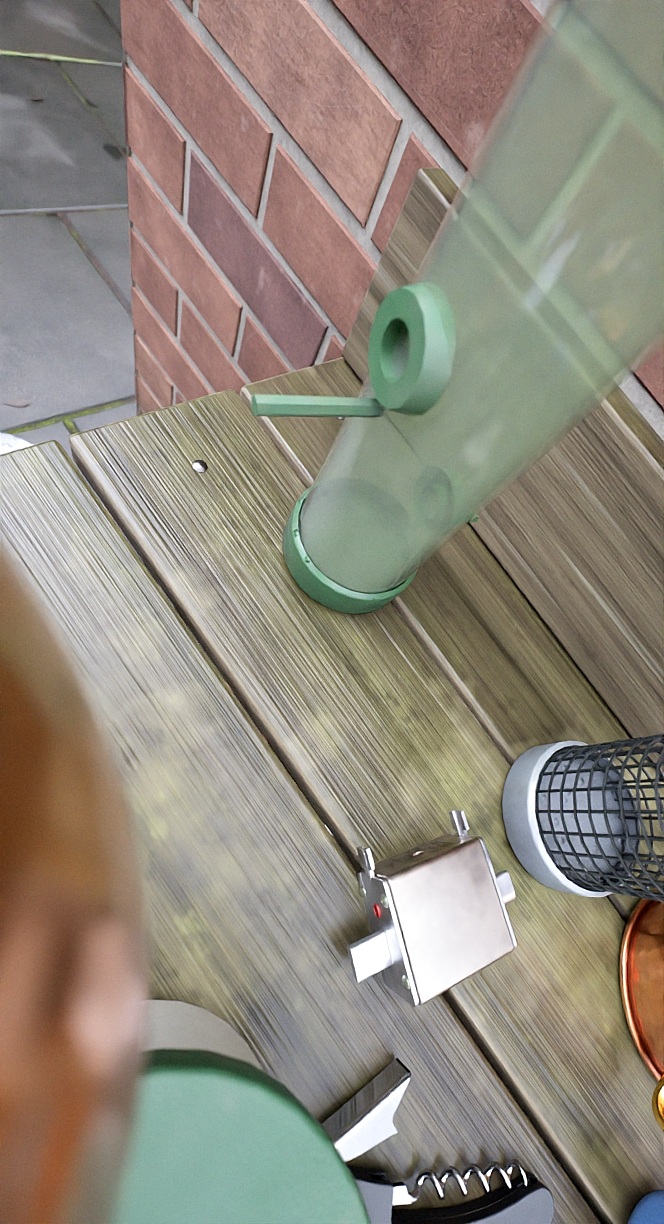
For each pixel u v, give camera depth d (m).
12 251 1.199
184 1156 0.101
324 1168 0.110
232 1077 0.110
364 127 0.318
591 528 0.251
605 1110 0.217
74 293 1.224
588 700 0.299
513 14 0.237
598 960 0.241
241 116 0.384
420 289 0.125
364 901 0.208
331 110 0.328
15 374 1.090
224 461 0.260
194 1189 0.099
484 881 0.202
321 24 0.306
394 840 0.223
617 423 0.218
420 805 0.234
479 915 0.196
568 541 0.264
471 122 0.272
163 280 0.582
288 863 0.203
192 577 0.231
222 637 0.226
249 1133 0.106
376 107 0.306
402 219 0.245
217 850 0.195
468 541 0.308
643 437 0.217
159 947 0.177
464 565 0.300
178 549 0.233
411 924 0.185
